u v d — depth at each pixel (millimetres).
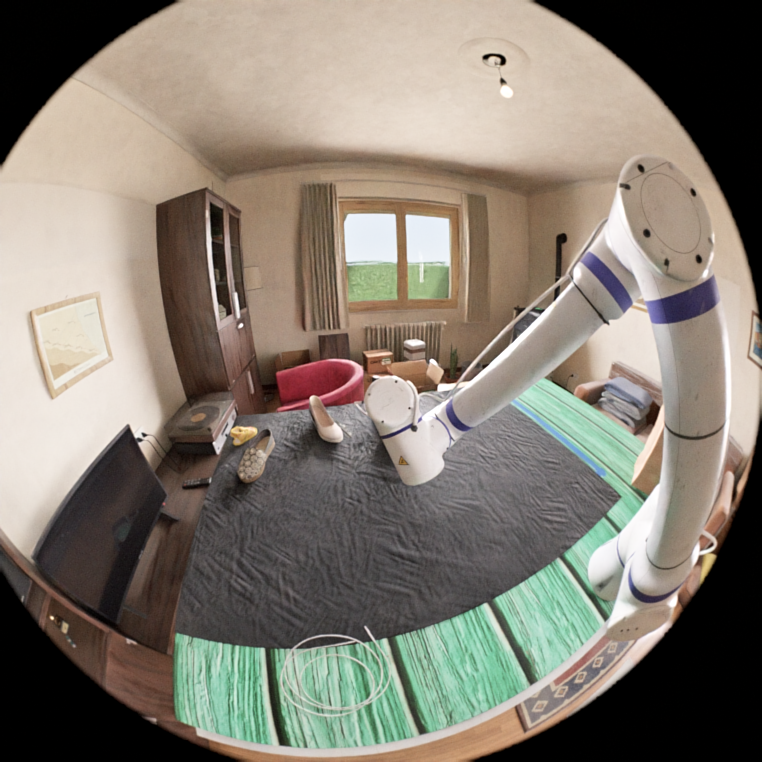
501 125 1117
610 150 670
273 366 3122
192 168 1399
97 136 317
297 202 2417
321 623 341
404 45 471
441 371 1765
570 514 484
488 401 436
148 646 235
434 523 589
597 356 2000
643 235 83
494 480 699
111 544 420
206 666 174
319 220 2366
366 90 951
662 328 108
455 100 950
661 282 92
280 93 894
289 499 697
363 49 529
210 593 368
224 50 341
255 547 525
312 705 139
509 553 445
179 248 1220
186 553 667
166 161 1018
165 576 536
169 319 1377
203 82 544
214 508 634
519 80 507
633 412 1123
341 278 2714
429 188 2407
